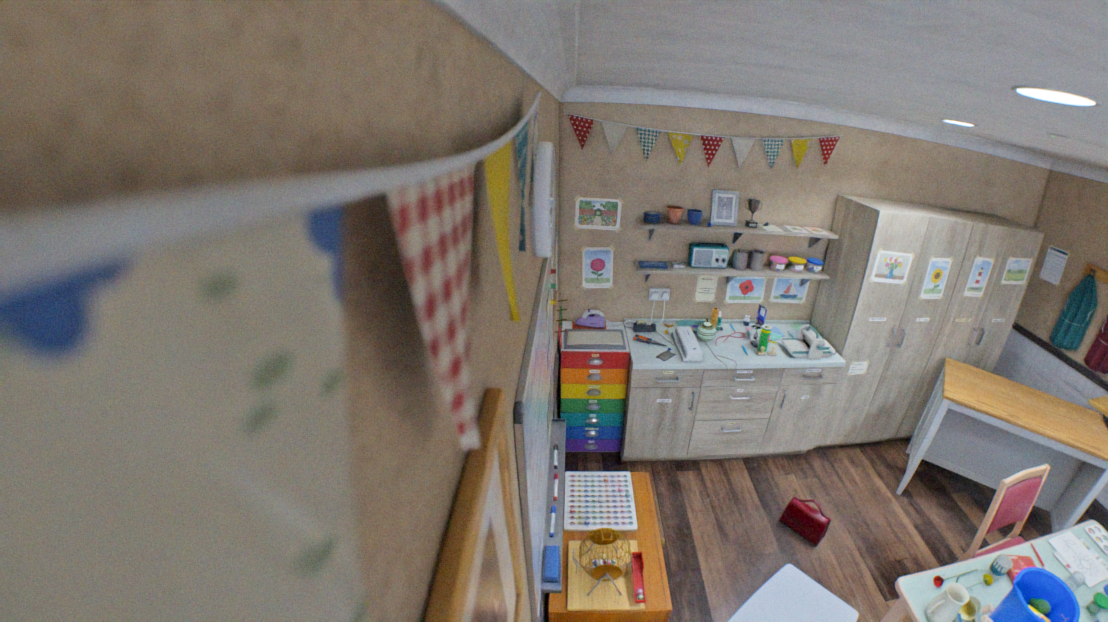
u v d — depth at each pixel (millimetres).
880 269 2453
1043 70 475
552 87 1562
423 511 274
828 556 2258
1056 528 1867
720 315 3070
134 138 70
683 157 2672
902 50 627
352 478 180
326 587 104
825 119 2548
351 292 184
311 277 104
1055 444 1801
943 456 2584
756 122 2589
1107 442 1665
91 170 60
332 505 111
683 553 2375
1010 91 706
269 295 87
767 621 1611
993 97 834
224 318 73
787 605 1671
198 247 65
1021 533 2118
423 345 285
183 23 76
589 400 2936
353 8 159
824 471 2922
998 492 1577
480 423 443
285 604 86
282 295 92
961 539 2193
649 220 2734
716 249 2825
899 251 2399
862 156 2649
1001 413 2042
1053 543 1337
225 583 67
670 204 2834
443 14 282
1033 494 1607
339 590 110
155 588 50
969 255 2395
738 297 3115
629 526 1670
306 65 133
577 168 2740
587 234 2927
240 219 74
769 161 2668
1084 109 626
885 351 2712
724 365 2661
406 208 173
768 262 2997
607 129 2607
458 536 314
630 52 1109
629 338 2948
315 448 104
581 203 2837
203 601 61
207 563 63
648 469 3032
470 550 314
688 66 1329
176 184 84
